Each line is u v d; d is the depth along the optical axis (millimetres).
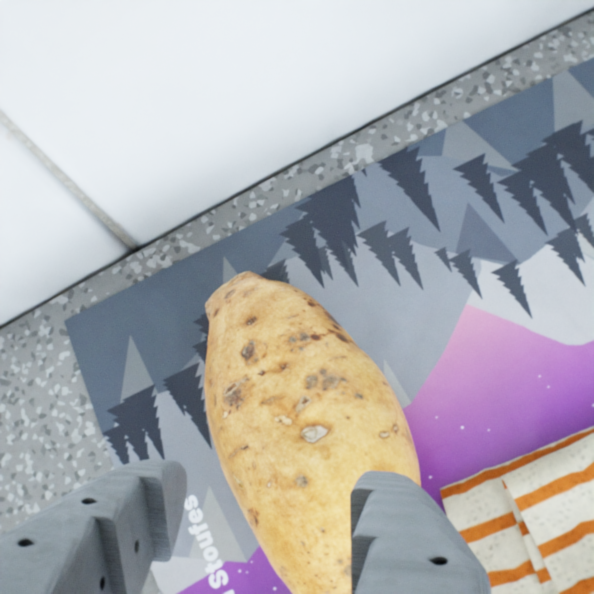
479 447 302
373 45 313
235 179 346
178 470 119
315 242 338
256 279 303
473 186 330
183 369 335
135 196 329
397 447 270
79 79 271
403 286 325
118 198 326
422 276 325
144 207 337
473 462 301
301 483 261
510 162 330
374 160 343
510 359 309
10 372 352
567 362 304
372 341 322
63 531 101
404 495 107
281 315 287
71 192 315
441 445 305
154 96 291
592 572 277
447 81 348
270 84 309
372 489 109
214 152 327
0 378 352
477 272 320
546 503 286
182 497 121
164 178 328
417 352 317
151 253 353
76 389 343
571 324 307
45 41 252
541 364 306
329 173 346
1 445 343
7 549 97
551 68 338
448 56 335
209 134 318
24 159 289
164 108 297
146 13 260
